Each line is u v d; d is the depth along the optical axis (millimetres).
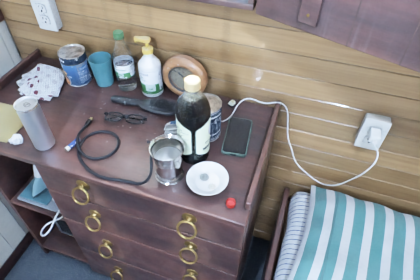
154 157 828
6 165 1271
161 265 1213
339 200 1129
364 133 1034
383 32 671
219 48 1035
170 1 981
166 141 890
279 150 1248
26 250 1671
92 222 1152
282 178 1349
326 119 1085
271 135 991
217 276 1116
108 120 1052
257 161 959
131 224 1060
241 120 1056
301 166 1267
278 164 1301
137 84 1195
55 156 970
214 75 1111
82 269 1607
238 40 995
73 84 1181
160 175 887
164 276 1279
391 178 1163
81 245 1348
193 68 1044
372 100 986
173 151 913
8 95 1153
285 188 1369
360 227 1050
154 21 1045
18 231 1598
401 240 1018
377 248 1010
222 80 1117
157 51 1121
